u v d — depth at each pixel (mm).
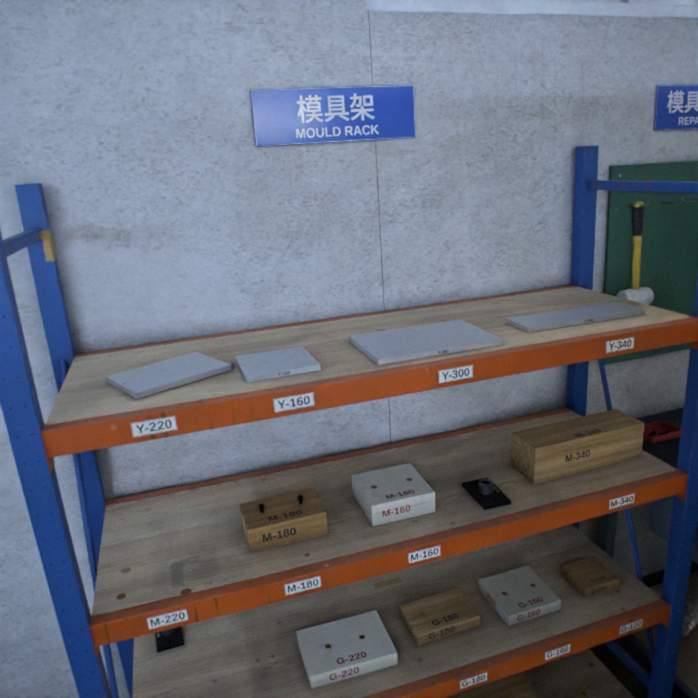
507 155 1667
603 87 1701
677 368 2066
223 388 1142
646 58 1719
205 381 1188
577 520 1415
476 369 1219
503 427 1829
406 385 1180
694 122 1820
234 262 1520
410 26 1497
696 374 1419
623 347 1319
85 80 1316
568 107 1685
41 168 1335
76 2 1271
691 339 1376
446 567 1836
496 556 1870
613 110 1730
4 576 1549
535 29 1596
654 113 1774
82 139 1345
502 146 1655
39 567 1572
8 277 935
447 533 1328
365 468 1641
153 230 1442
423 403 1793
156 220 1438
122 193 1400
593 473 1530
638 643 1993
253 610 1708
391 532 1347
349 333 1457
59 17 1269
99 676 1140
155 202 1427
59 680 1674
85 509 1381
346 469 1642
